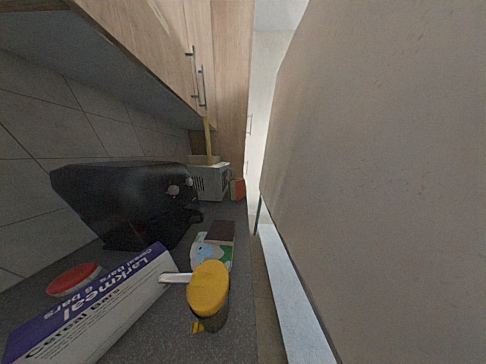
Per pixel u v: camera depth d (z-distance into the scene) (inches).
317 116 11.17
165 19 10.72
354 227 7.27
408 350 4.63
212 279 5.17
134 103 16.13
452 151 4.07
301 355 19.00
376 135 6.18
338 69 9.01
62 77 10.68
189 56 14.48
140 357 6.06
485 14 3.53
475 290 3.45
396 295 5.18
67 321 4.51
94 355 5.69
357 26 7.68
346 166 7.78
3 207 8.41
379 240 6.01
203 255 11.35
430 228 4.41
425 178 4.63
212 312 4.59
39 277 9.61
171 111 18.78
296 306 25.19
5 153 8.35
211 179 22.46
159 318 7.50
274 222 25.06
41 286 9.00
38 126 9.61
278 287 28.70
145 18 8.72
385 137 5.82
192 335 6.85
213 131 33.25
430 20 4.52
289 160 17.12
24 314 7.46
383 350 5.39
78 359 5.14
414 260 4.74
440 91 4.29
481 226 3.47
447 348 3.79
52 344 4.29
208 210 21.94
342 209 8.06
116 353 6.15
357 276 6.93
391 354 5.12
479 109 3.63
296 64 16.95
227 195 30.27
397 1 5.72
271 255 37.83
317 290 10.28
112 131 14.98
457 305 3.69
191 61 15.98
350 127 7.74
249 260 11.86
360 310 6.62
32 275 9.74
